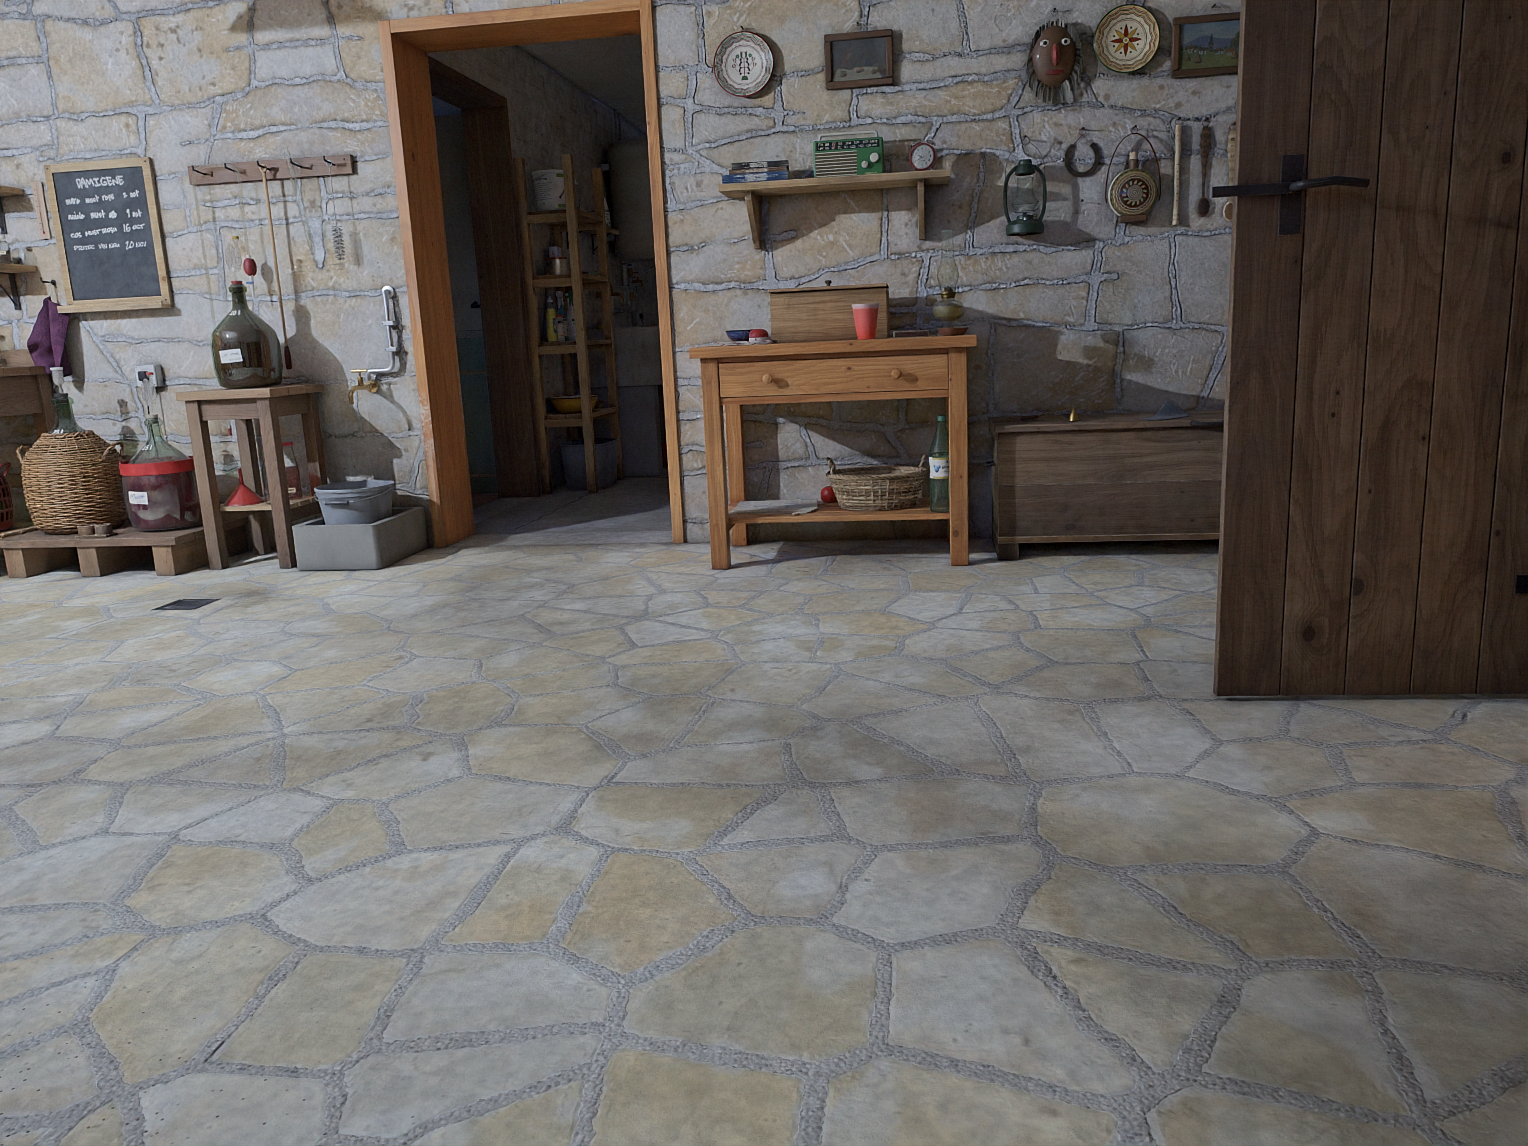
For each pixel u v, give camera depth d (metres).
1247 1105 1.154
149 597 3.881
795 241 4.139
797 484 4.327
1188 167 3.898
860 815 1.882
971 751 2.140
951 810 1.885
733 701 2.498
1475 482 2.205
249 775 2.189
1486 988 1.331
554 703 2.541
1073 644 2.812
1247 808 1.841
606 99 7.180
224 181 4.371
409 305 4.383
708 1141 1.138
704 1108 1.187
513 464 5.936
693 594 3.548
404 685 2.730
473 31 4.207
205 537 4.306
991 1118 1.152
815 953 1.472
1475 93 2.062
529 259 5.775
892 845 1.769
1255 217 2.146
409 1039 1.330
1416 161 2.096
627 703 2.519
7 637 3.401
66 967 1.523
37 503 4.323
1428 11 2.042
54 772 2.255
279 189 4.371
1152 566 3.641
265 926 1.609
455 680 2.751
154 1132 1.190
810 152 4.065
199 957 1.532
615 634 3.111
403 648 3.069
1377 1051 1.228
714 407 3.784
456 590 3.766
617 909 1.609
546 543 4.566
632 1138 1.147
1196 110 3.857
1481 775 1.926
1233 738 2.145
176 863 1.822
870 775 2.049
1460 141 2.081
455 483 4.690
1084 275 4.023
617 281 7.613
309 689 2.735
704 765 2.133
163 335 4.569
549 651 2.970
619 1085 1.230
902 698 2.463
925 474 3.940
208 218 4.437
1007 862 1.695
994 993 1.366
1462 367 2.163
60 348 4.546
